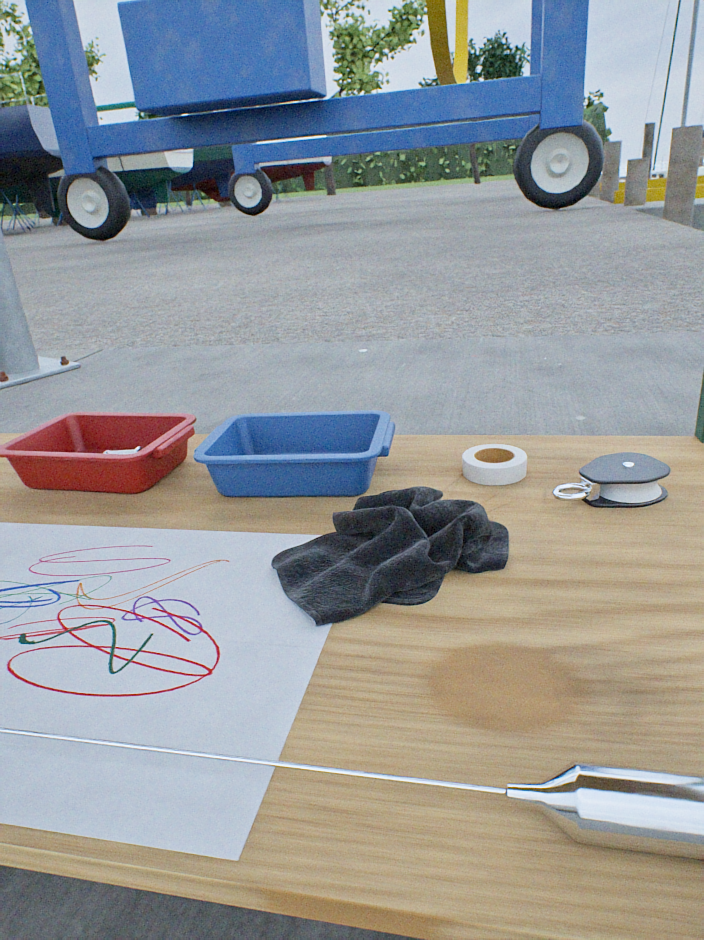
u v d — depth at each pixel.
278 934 0.478
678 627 0.423
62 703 0.401
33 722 0.388
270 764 0.327
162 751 0.340
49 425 0.762
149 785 0.340
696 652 0.401
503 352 1.979
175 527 0.607
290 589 0.492
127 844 0.310
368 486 0.636
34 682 0.421
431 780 0.310
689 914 0.262
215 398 1.762
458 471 0.674
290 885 0.286
